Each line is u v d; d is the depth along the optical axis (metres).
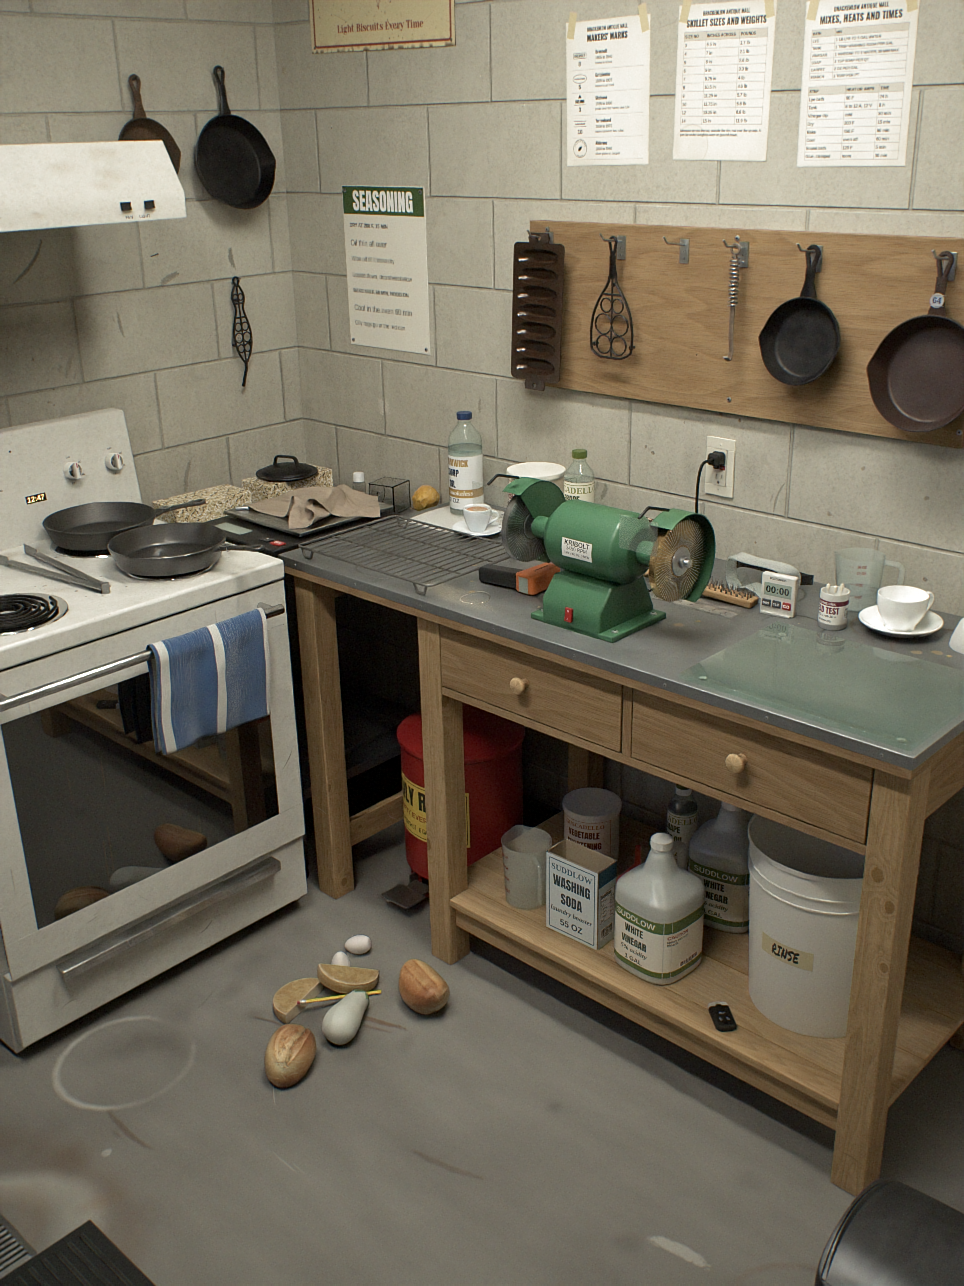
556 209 2.803
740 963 2.605
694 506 2.779
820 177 2.365
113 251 3.077
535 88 2.748
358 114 3.133
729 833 2.665
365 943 2.940
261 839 2.938
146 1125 2.466
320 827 3.120
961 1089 2.508
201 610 2.652
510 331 2.998
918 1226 1.762
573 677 2.372
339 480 3.598
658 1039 2.664
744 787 2.167
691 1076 2.559
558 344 2.821
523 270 2.845
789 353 2.467
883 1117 2.229
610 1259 2.152
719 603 2.507
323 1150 2.396
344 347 3.419
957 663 2.209
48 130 2.888
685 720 2.214
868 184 2.306
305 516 3.059
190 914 2.804
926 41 2.166
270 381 3.514
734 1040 2.389
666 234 2.606
